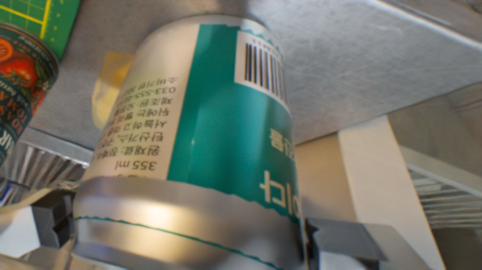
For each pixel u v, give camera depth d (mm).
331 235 58
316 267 61
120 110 97
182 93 84
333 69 127
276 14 113
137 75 105
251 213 60
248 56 93
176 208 61
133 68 115
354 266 51
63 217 95
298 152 199
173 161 69
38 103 163
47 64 163
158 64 100
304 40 119
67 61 179
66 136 283
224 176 65
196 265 58
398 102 132
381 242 53
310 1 105
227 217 59
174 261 59
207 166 66
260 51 96
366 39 111
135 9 131
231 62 90
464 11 114
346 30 110
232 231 58
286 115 86
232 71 87
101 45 157
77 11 142
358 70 124
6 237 89
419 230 150
